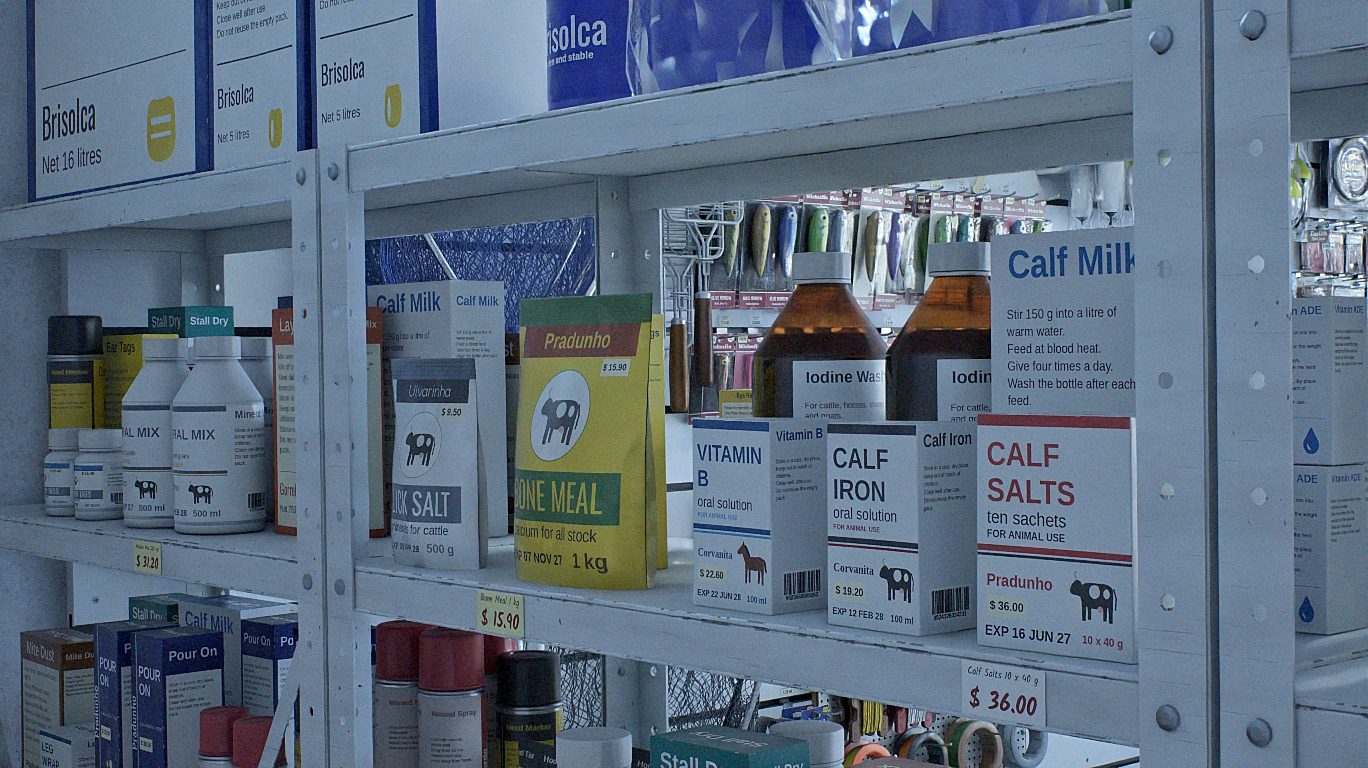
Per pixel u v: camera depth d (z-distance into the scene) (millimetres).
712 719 2614
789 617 1071
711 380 2514
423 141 1299
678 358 2547
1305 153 3560
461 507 1334
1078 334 1023
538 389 1264
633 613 1139
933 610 996
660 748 1212
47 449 2087
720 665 1081
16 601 2065
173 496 1702
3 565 2055
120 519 1813
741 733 1224
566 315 1264
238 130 1650
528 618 1219
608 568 1203
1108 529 902
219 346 1646
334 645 1396
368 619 1426
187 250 2145
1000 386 1065
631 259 1595
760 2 1172
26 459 2071
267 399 1757
